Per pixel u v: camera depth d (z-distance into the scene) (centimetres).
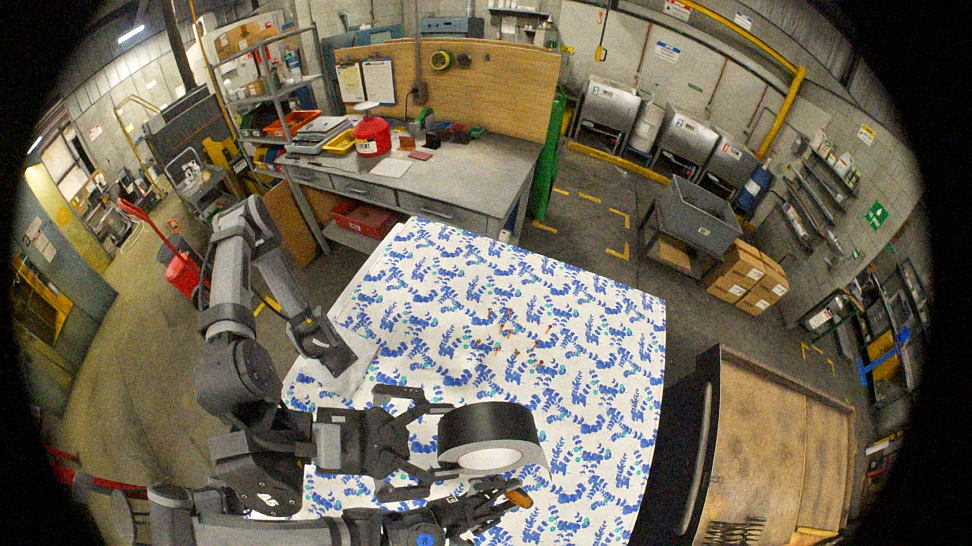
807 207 142.8
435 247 83.9
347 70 130.1
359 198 125.4
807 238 135.5
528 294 74.7
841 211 89.6
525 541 38.3
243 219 28.8
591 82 255.3
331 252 200.4
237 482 11.5
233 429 15.6
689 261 198.1
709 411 54.8
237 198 213.7
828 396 46.9
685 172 317.8
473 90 121.7
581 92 315.0
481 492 37.9
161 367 124.2
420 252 82.6
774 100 160.8
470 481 36.4
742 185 237.8
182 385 121.2
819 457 34.2
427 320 69.2
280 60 390.1
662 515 55.0
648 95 275.3
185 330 147.9
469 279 77.2
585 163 294.2
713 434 54.3
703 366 75.9
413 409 28.0
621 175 285.8
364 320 68.4
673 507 51.2
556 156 171.9
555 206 239.9
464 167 114.3
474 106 129.2
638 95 258.7
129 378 107.5
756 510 34.8
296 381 57.0
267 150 181.0
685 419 75.0
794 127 148.5
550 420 54.8
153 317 149.0
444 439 26.8
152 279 175.1
